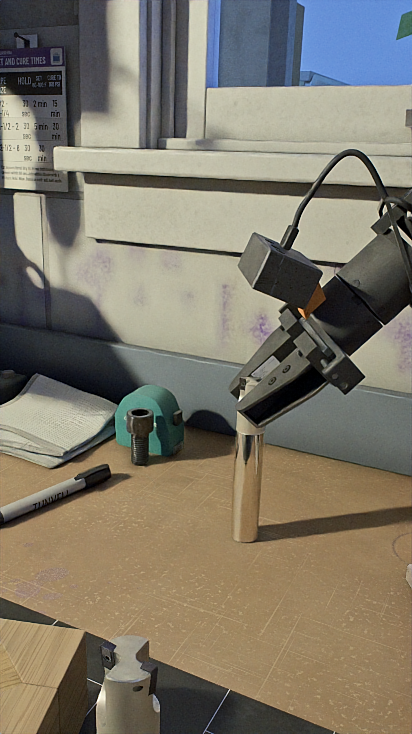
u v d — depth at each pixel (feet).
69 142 2.725
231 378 2.577
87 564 1.794
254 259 1.641
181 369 2.670
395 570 1.813
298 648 1.512
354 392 2.365
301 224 2.330
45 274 2.969
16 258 3.015
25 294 3.047
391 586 1.744
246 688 1.393
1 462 2.362
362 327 1.675
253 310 2.553
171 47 2.500
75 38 2.586
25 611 1.598
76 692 1.226
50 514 2.035
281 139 2.446
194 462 2.411
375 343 2.372
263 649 1.505
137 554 1.846
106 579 1.734
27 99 2.726
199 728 1.288
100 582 1.721
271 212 2.368
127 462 2.394
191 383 2.666
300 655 1.491
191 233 2.532
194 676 1.416
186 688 1.383
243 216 2.419
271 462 2.432
